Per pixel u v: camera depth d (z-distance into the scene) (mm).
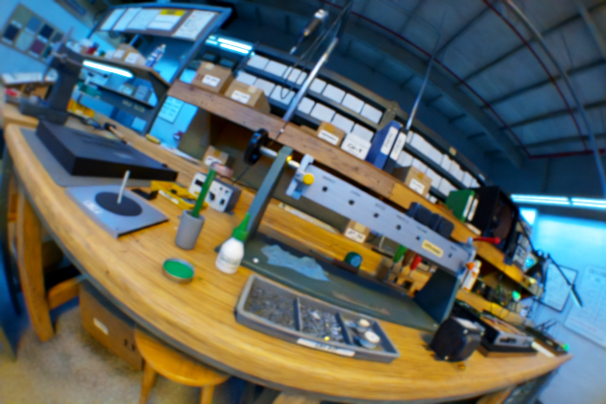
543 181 2134
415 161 1453
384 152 968
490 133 2534
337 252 851
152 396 463
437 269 592
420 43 2091
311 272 456
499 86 1851
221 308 221
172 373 274
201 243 362
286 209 869
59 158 217
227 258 305
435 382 213
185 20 893
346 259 749
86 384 272
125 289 162
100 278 158
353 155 901
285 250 561
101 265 158
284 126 860
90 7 898
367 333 267
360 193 408
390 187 925
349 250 855
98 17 1197
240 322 208
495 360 318
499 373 249
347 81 1369
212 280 269
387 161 973
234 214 713
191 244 307
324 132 931
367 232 946
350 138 933
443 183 1485
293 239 795
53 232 192
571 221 1469
